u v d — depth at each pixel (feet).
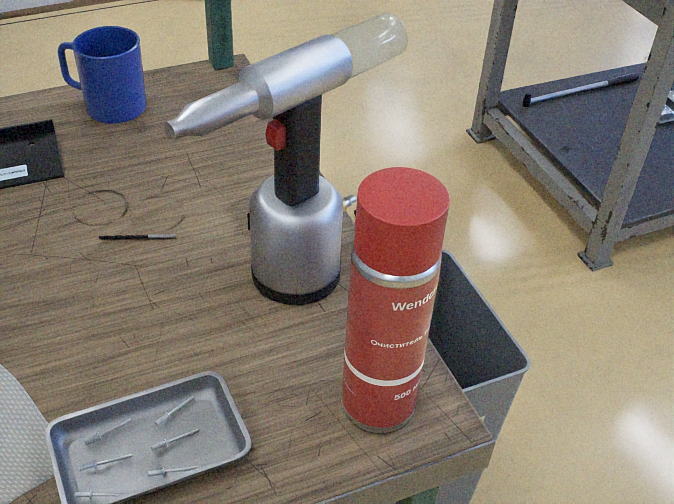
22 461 2.188
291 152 2.333
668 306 6.743
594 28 10.318
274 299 2.654
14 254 2.778
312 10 10.345
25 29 9.742
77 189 3.046
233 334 2.555
